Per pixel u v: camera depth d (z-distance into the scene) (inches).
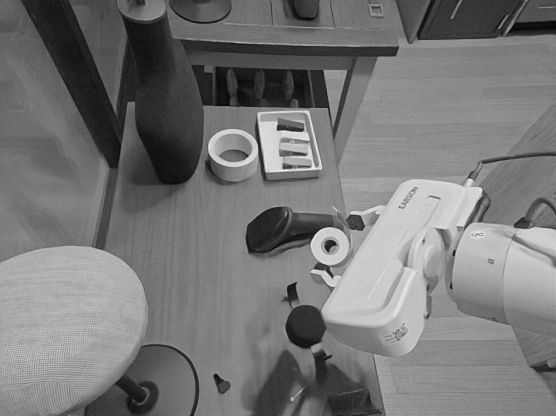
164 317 27.00
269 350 26.50
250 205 32.20
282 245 30.58
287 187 33.48
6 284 11.59
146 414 23.68
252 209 32.02
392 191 73.32
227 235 30.59
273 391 25.30
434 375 57.32
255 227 29.35
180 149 28.99
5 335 10.91
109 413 23.68
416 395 55.75
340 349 26.98
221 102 68.35
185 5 46.18
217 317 27.29
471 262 12.80
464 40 97.60
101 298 11.79
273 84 71.85
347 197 71.71
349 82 52.59
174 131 27.68
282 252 30.27
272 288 28.70
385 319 12.98
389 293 13.98
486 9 92.41
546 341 55.98
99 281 12.03
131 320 12.36
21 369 10.74
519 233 12.66
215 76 66.29
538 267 11.74
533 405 56.93
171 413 23.88
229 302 27.89
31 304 11.19
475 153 79.81
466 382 57.36
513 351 60.30
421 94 87.35
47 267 11.96
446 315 61.98
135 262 28.82
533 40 98.92
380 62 91.64
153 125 26.03
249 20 46.91
